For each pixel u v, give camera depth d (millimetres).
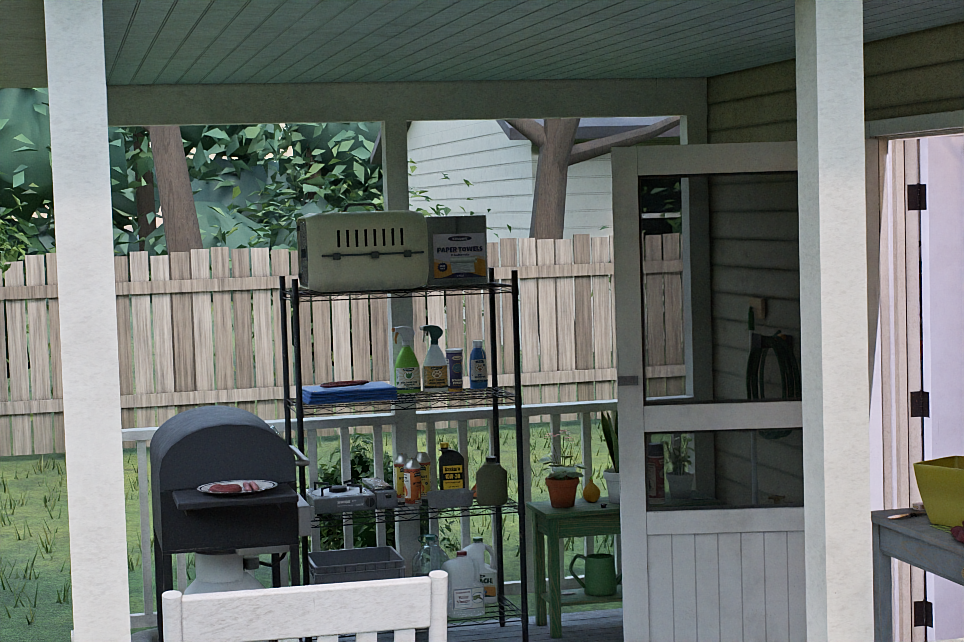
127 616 2842
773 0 4602
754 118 6936
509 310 13628
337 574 6753
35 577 8601
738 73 7100
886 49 5835
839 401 3128
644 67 6768
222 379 13115
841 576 3149
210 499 5586
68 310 2792
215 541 5833
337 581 6755
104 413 2815
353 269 6698
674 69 6918
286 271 13186
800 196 3174
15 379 12749
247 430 5838
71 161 2780
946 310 5973
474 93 7168
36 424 12804
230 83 6925
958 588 6049
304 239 6824
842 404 3130
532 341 13688
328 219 6673
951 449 6009
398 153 7106
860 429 3141
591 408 7370
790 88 6580
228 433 5823
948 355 5985
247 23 4758
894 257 5960
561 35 5384
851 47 3095
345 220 6686
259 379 13183
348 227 6684
